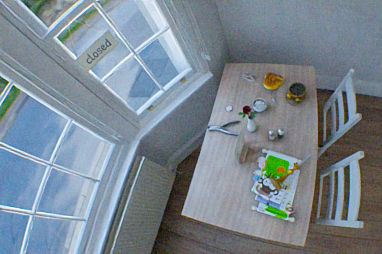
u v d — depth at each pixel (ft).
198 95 4.824
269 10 3.914
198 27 3.540
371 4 2.501
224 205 3.023
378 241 3.083
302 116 3.188
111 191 3.812
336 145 4.740
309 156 2.741
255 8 4.006
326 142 3.493
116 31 2.596
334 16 3.262
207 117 5.774
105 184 3.788
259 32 4.696
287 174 2.701
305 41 4.346
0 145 1.782
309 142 2.935
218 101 4.046
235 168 3.252
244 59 5.949
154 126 4.256
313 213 3.127
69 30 2.049
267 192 2.824
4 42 1.491
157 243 5.415
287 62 5.361
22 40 1.672
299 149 2.957
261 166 3.052
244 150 3.234
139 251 4.356
